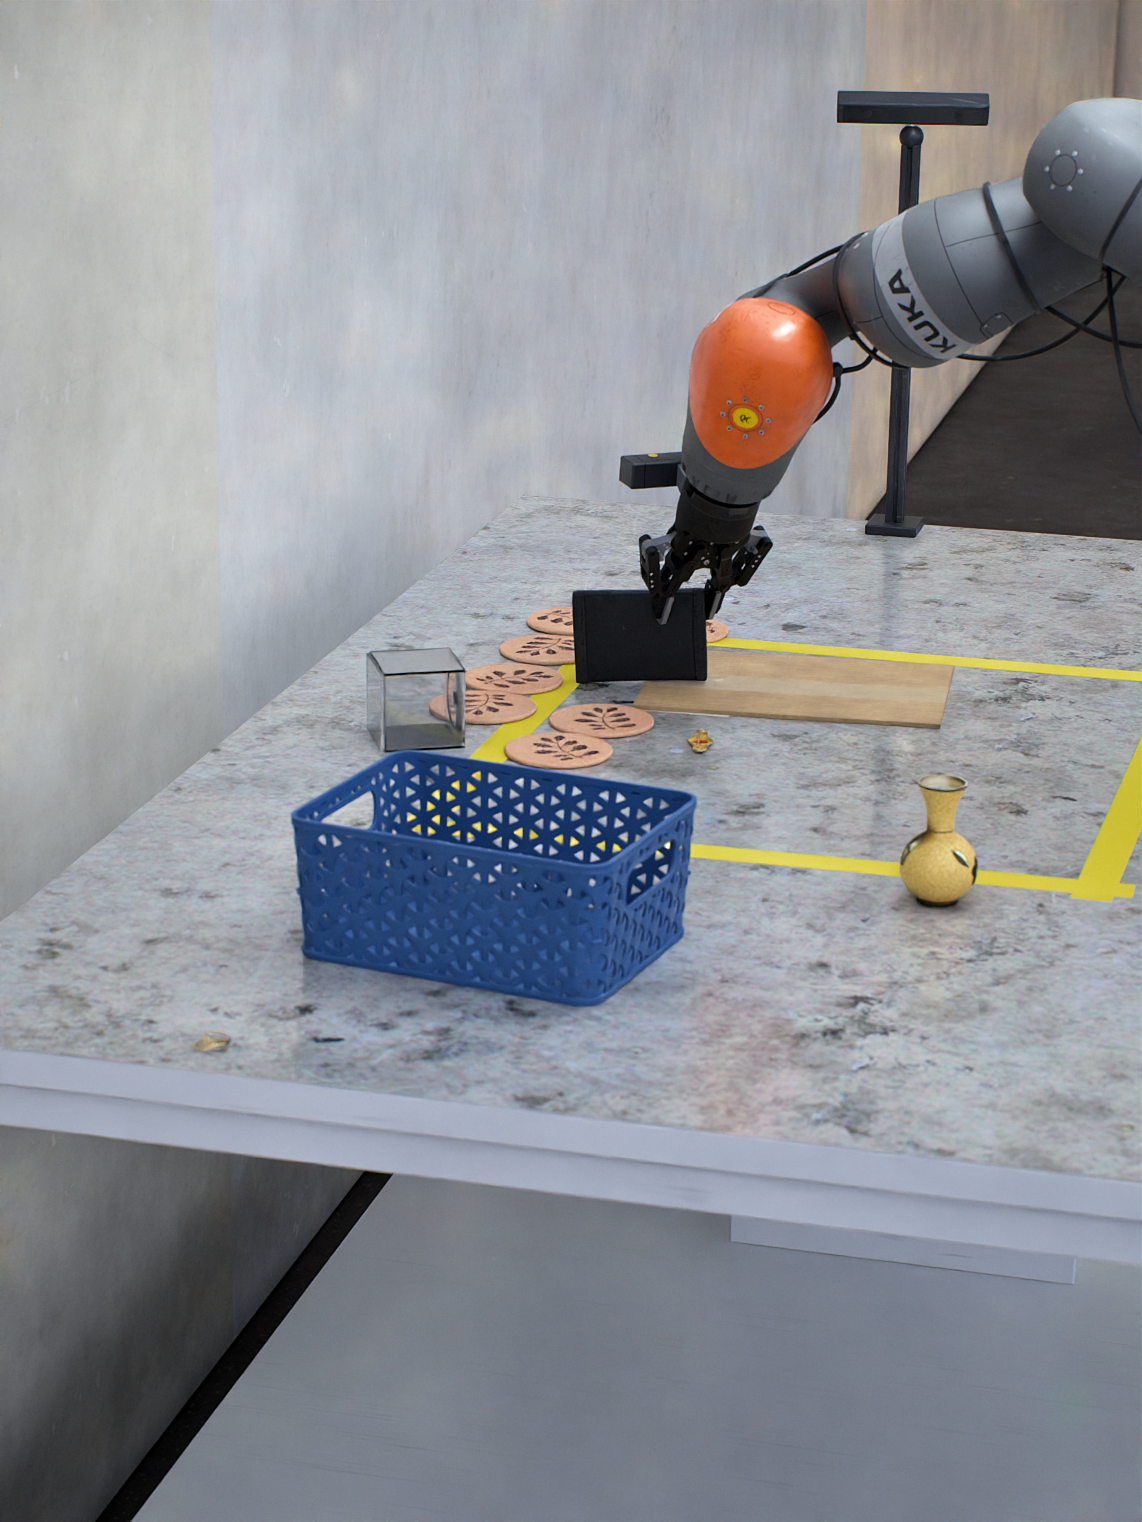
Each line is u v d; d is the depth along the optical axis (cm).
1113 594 378.0
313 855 265.8
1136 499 786.2
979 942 274.3
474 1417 322.4
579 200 490.5
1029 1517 306.3
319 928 267.7
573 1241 358.6
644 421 542.9
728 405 314.6
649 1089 245.1
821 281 318.9
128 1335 352.9
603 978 260.3
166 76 331.6
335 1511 305.7
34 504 309.8
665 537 330.9
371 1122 244.8
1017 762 319.5
